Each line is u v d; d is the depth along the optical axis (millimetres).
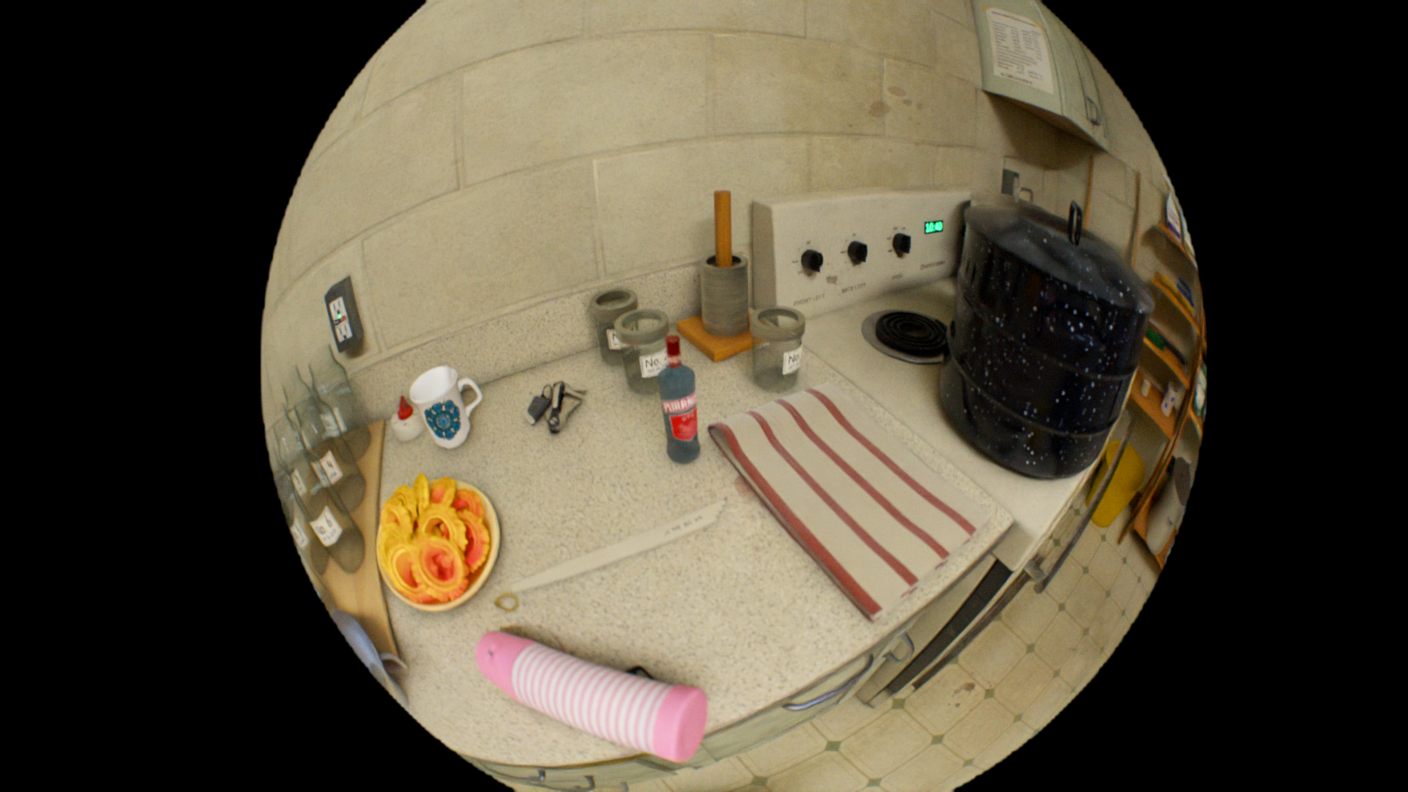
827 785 689
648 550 439
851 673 641
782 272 790
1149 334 981
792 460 528
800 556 431
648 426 599
